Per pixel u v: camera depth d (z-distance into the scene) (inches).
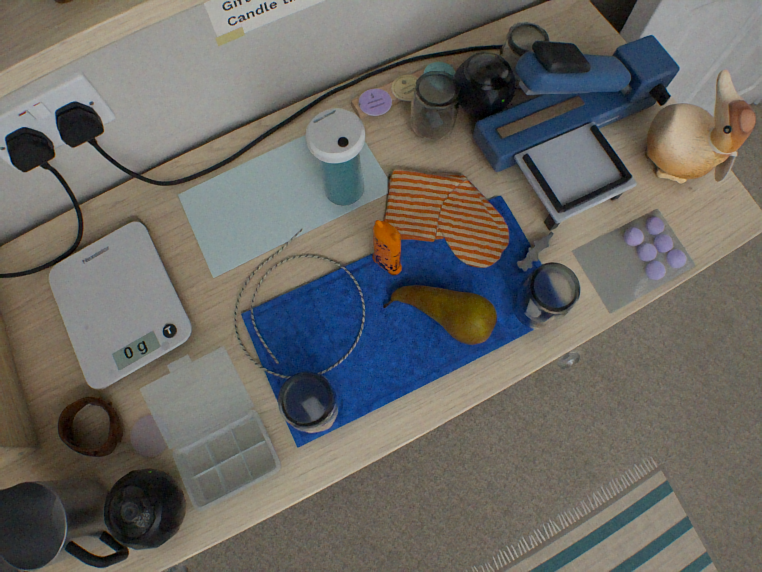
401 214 26.98
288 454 23.51
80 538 19.54
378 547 49.79
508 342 24.99
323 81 30.17
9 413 22.29
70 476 23.04
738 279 58.56
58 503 22.53
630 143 28.73
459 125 28.99
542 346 25.10
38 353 24.87
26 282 26.06
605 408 54.01
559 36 31.15
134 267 25.57
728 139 23.34
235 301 25.77
